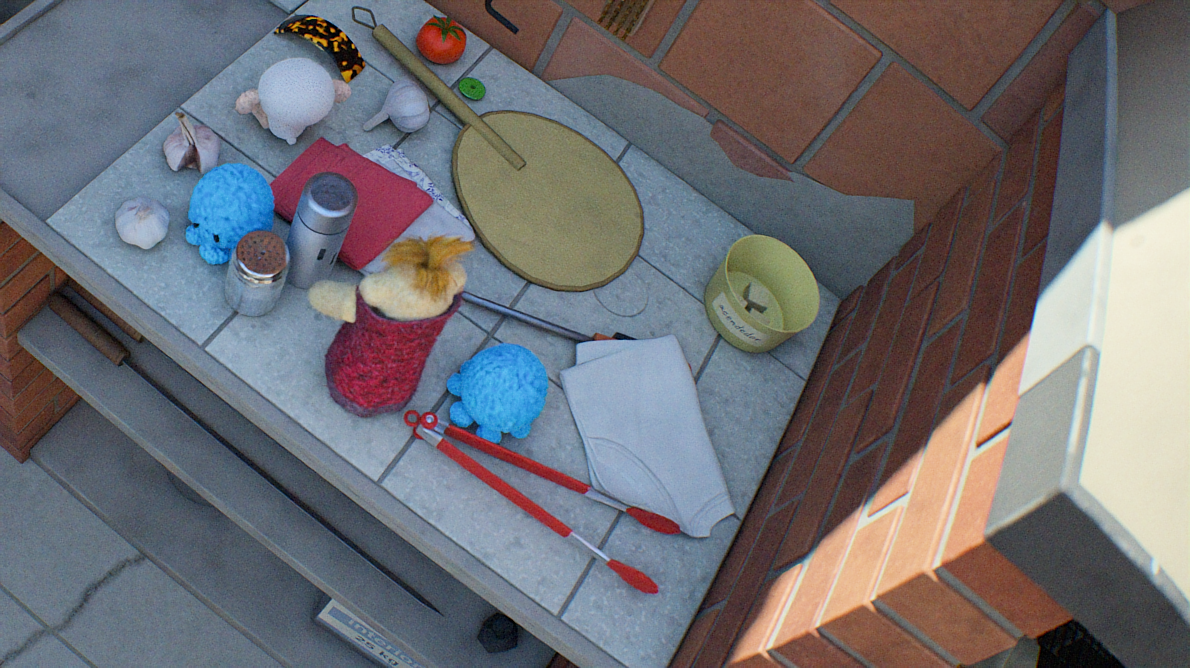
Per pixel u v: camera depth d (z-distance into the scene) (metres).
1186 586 0.433
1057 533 0.473
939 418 0.703
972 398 0.666
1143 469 0.439
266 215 0.996
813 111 1.061
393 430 0.970
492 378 0.935
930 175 1.017
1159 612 0.443
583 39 1.197
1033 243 0.720
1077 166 0.673
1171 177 0.559
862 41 0.975
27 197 1.031
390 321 0.840
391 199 1.076
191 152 1.055
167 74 1.152
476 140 1.162
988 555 0.533
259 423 0.964
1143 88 0.652
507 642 1.283
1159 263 0.518
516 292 1.081
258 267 0.943
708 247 1.173
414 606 1.319
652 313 1.105
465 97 1.212
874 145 1.041
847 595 0.662
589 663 0.891
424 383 1.003
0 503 1.734
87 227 1.014
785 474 0.988
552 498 0.966
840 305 1.176
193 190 1.063
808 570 0.763
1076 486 0.456
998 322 0.704
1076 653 1.117
